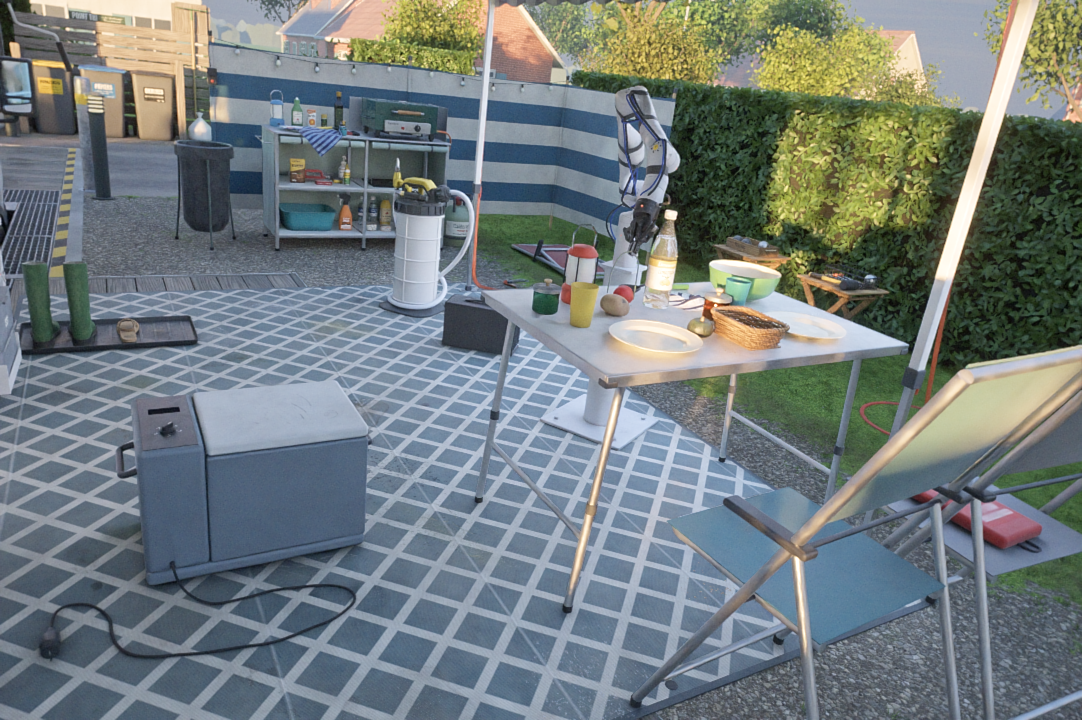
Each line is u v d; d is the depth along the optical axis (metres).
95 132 5.924
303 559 2.111
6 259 4.360
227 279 4.487
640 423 3.202
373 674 1.748
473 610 1.994
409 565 2.141
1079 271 3.771
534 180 6.841
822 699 1.844
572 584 2.000
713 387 3.744
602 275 5.666
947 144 4.288
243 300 4.146
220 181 5.009
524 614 2.003
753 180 5.589
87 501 2.248
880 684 1.916
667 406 3.450
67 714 1.553
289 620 1.881
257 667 1.728
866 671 1.955
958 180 4.337
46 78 8.932
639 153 2.656
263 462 1.941
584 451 2.927
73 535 2.093
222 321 3.802
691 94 6.087
